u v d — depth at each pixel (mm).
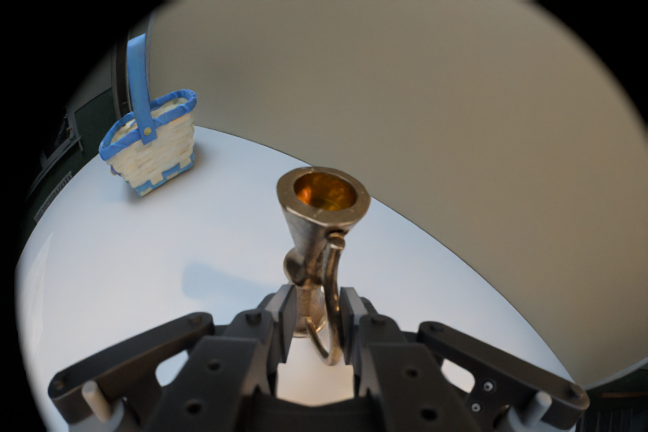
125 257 117
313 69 145
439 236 268
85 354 53
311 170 65
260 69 152
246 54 126
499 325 237
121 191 140
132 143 78
